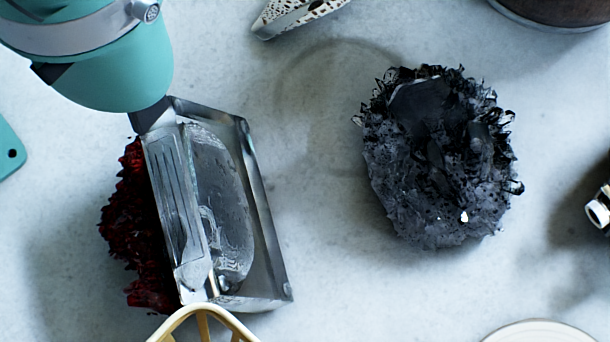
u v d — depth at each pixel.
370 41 0.817
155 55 0.607
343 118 0.804
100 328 0.771
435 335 0.773
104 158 0.796
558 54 0.817
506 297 0.779
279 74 0.811
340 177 0.795
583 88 0.812
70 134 0.799
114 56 0.593
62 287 0.777
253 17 0.819
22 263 0.780
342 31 0.818
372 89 0.809
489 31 0.820
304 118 0.804
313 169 0.796
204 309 0.695
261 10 0.821
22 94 0.805
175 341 0.707
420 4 0.823
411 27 0.819
